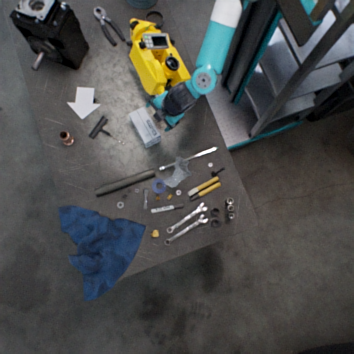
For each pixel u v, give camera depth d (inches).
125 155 43.91
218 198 43.34
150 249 41.26
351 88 60.26
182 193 43.19
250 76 62.20
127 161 43.73
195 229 42.20
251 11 51.93
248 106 76.03
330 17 46.75
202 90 29.63
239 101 76.18
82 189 42.48
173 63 41.63
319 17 34.90
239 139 73.97
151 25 44.88
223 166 44.42
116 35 48.07
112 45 47.65
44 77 45.80
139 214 42.20
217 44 28.44
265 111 61.09
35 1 37.65
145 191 41.98
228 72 70.74
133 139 44.51
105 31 47.40
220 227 42.47
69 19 38.81
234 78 70.17
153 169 43.70
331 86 59.29
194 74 29.23
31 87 45.33
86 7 48.85
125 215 42.06
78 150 43.66
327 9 33.89
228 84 74.78
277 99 54.87
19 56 46.31
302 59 44.89
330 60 45.13
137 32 42.37
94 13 48.00
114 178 43.09
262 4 48.86
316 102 65.49
